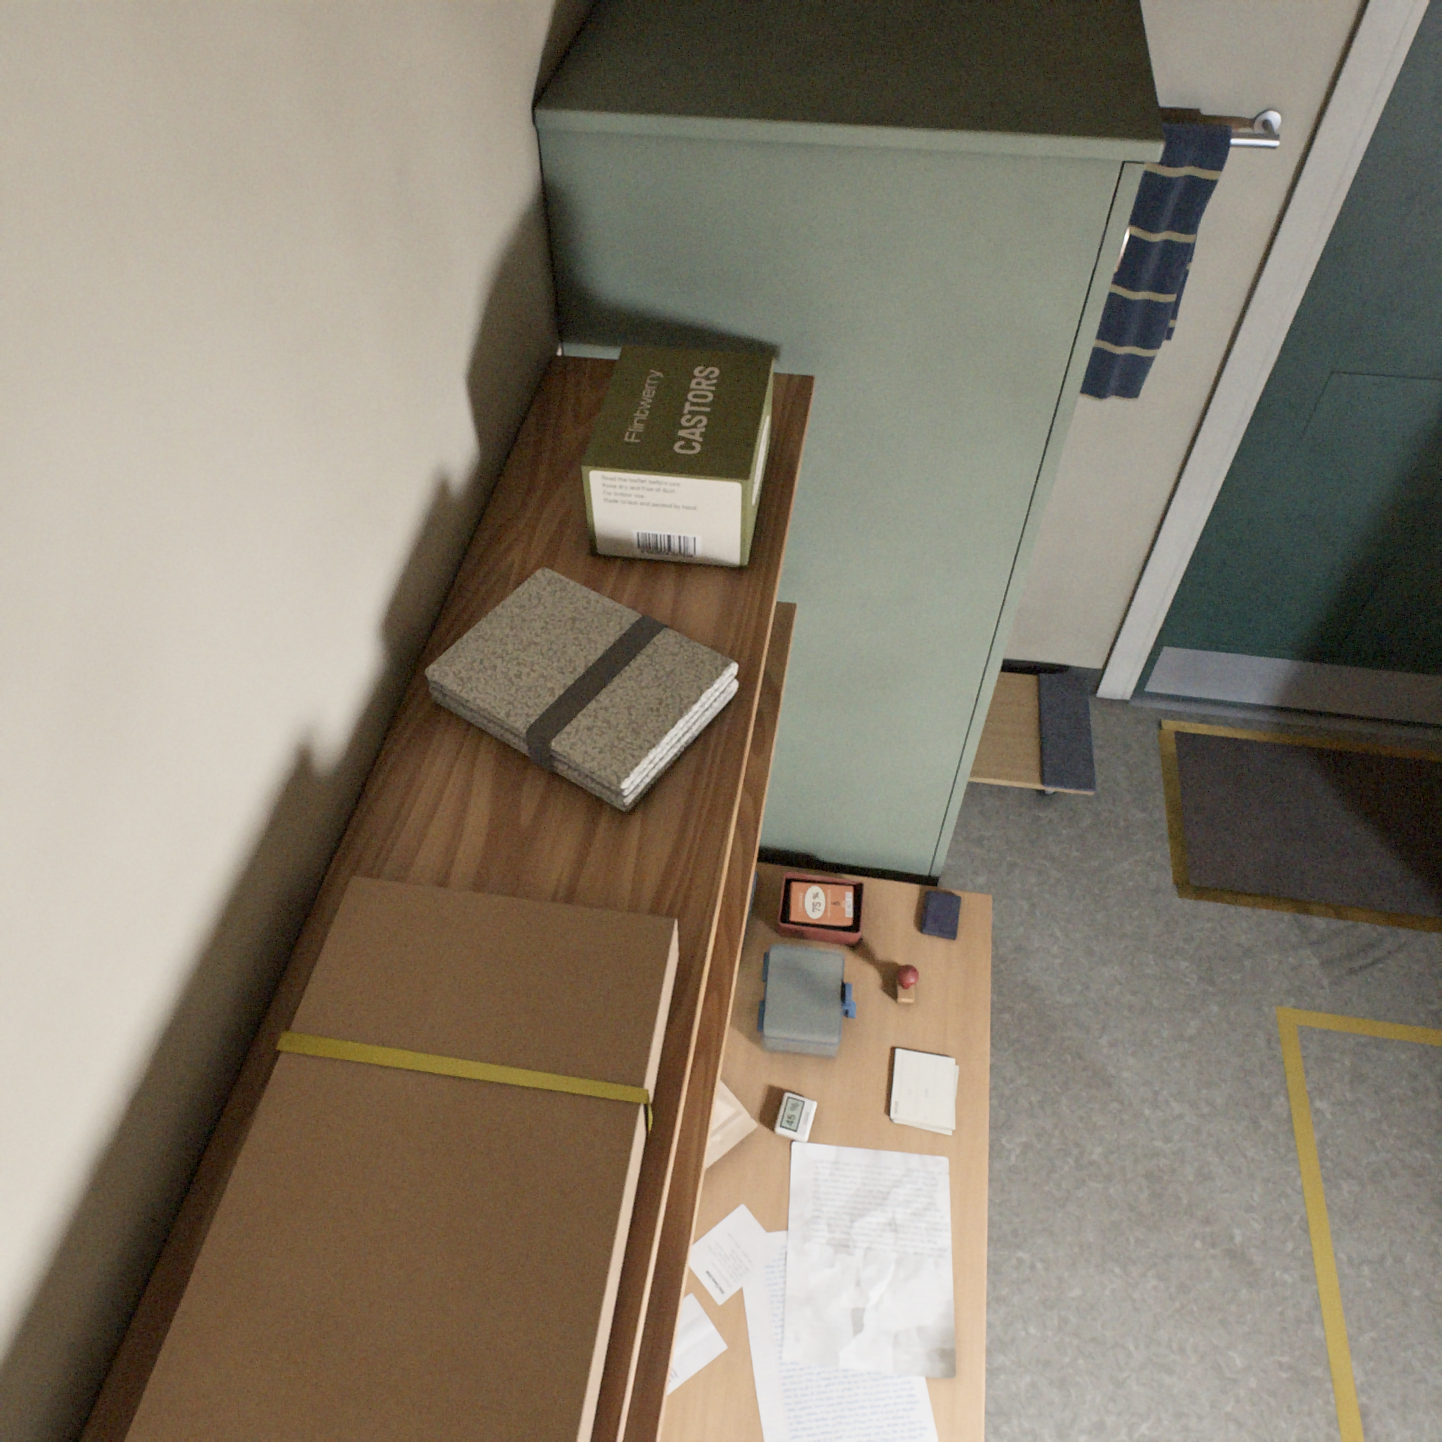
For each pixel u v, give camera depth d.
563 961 0.724
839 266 1.140
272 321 0.665
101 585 0.543
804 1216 1.568
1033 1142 2.474
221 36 0.583
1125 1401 2.164
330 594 0.784
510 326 1.091
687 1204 0.994
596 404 1.177
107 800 0.568
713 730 0.902
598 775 0.841
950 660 1.533
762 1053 1.718
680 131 1.058
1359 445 2.539
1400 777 3.045
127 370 0.542
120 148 0.518
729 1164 1.616
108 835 0.573
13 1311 0.546
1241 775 3.064
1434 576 2.766
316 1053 0.689
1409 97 2.010
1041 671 3.234
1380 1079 2.539
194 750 0.641
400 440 0.868
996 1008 2.671
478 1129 0.658
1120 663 3.139
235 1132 0.710
